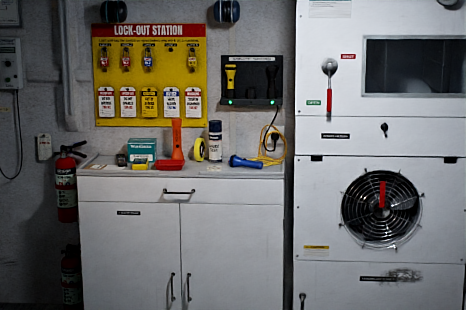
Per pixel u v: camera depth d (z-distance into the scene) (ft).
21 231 12.394
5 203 12.303
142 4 11.375
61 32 11.332
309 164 10.065
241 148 11.762
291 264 12.136
